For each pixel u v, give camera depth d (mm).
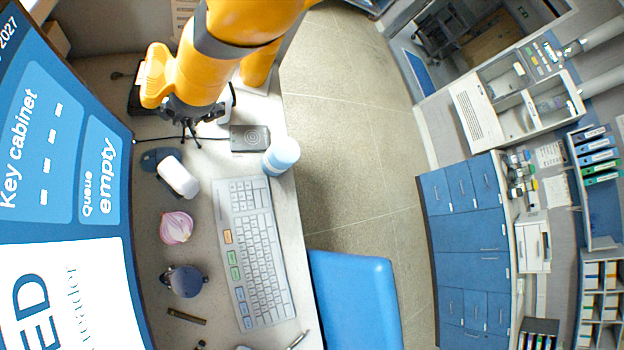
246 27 107
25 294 53
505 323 965
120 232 225
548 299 915
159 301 335
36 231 80
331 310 472
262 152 544
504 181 1153
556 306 828
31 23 55
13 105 58
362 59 2157
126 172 266
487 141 1324
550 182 1036
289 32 536
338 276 436
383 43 2568
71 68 122
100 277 156
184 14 380
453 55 4430
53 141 109
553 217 1001
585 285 560
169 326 326
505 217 1097
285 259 495
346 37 2161
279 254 481
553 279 918
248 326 392
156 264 357
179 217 377
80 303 110
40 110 89
